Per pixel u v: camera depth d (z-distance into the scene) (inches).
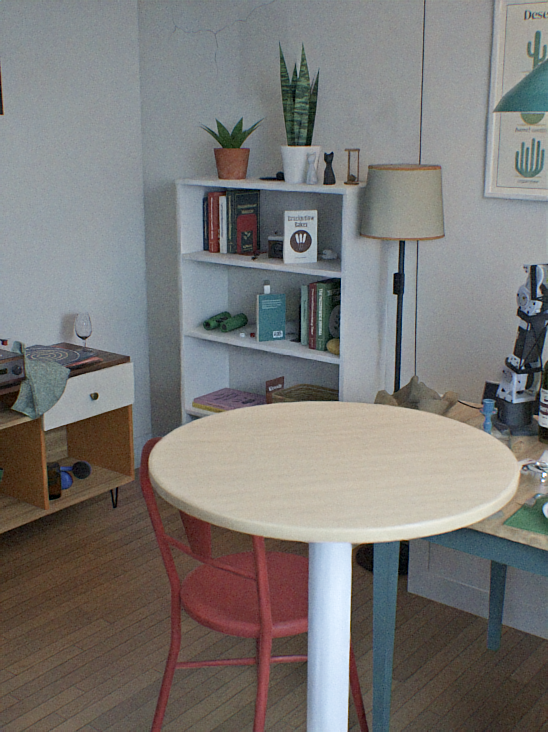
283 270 137.24
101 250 162.13
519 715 103.97
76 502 144.74
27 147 147.12
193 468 59.62
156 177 164.95
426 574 128.09
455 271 132.98
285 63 143.71
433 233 124.17
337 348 135.42
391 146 135.33
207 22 151.36
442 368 137.33
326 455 61.88
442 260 133.90
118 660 114.48
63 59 149.83
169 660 95.82
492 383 129.44
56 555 141.76
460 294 133.20
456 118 128.38
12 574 135.91
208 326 151.78
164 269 168.15
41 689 108.71
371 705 105.74
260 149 149.83
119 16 157.27
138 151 165.21
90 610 126.03
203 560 87.43
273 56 144.81
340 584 63.18
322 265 137.25
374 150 137.17
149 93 162.08
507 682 110.01
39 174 149.66
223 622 88.38
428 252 135.02
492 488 56.41
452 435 65.72
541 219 123.83
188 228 149.45
